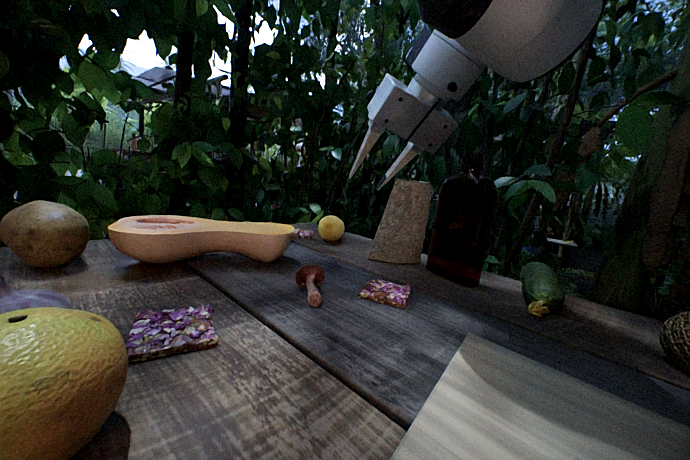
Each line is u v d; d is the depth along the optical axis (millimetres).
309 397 170
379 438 148
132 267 327
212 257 397
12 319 106
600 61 1097
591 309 379
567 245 2929
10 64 931
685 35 1439
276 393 170
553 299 329
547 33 229
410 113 381
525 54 246
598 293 1392
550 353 254
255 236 361
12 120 1006
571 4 217
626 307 1308
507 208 1122
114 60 1359
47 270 294
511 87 1380
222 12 1361
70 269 303
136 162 1258
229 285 312
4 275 272
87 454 123
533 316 331
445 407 161
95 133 12189
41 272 288
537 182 696
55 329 108
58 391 98
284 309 273
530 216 799
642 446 151
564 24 225
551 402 176
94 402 108
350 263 457
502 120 1444
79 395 103
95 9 995
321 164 1331
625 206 1342
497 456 134
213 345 205
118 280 290
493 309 336
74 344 108
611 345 283
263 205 1493
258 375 183
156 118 1169
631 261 1295
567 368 234
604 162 8169
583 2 220
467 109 1587
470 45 255
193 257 387
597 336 299
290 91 2571
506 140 1172
